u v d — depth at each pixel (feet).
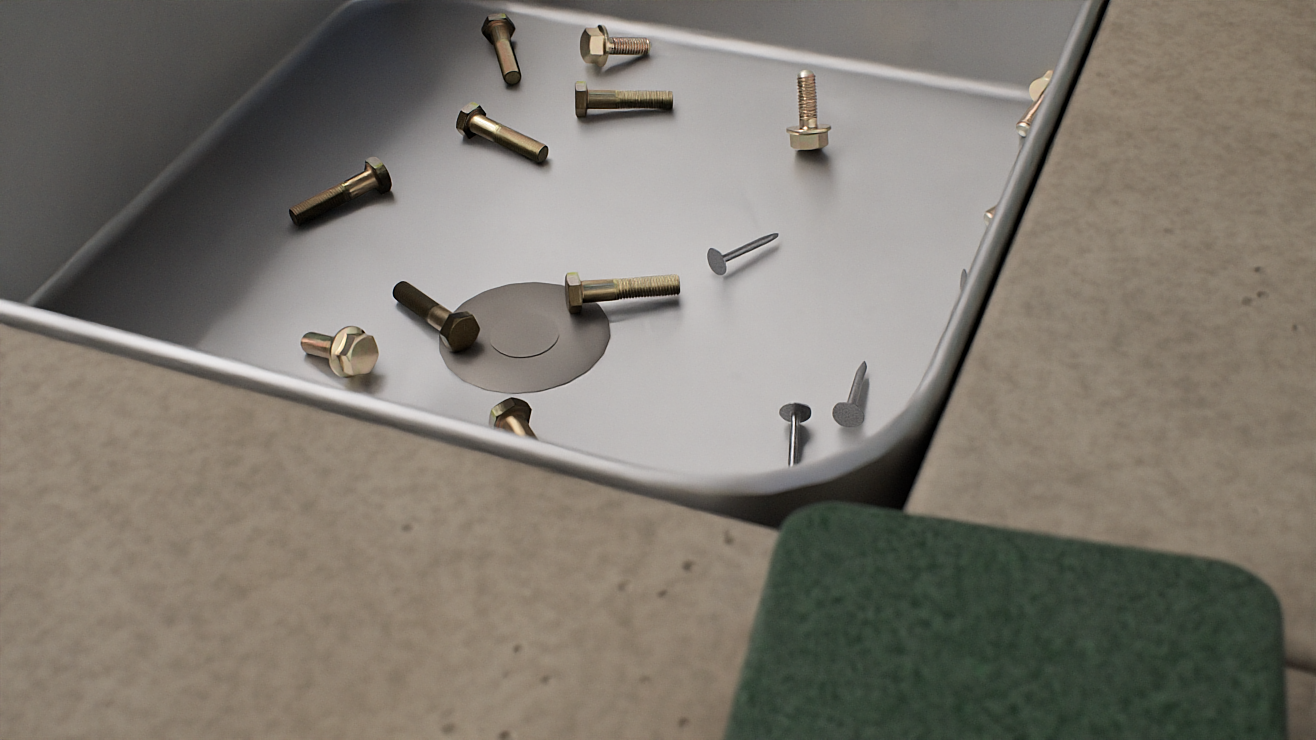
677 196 2.083
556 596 0.844
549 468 0.928
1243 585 0.695
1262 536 0.854
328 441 0.937
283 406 0.961
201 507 0.902
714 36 2.347
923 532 0.725
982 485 0.890
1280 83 1.171
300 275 1.994
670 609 0.834
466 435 0.940
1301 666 0.801
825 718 0.653
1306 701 0.777
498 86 2.295
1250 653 0.668
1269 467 0.891
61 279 1.997
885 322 1.884
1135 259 1.029
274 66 2.327
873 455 0.914
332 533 0.883
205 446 0.938
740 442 1.748
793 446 1.719
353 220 2.074
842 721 0.652
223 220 2.085
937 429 0.939
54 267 1.989
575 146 2.177
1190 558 0.707
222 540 0.883
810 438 1.748
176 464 0.928
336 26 2.432
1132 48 1.214
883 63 2.270
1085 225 1.057
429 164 2.160
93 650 0.830
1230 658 0.667
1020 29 2.161
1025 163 1.111
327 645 0.826
